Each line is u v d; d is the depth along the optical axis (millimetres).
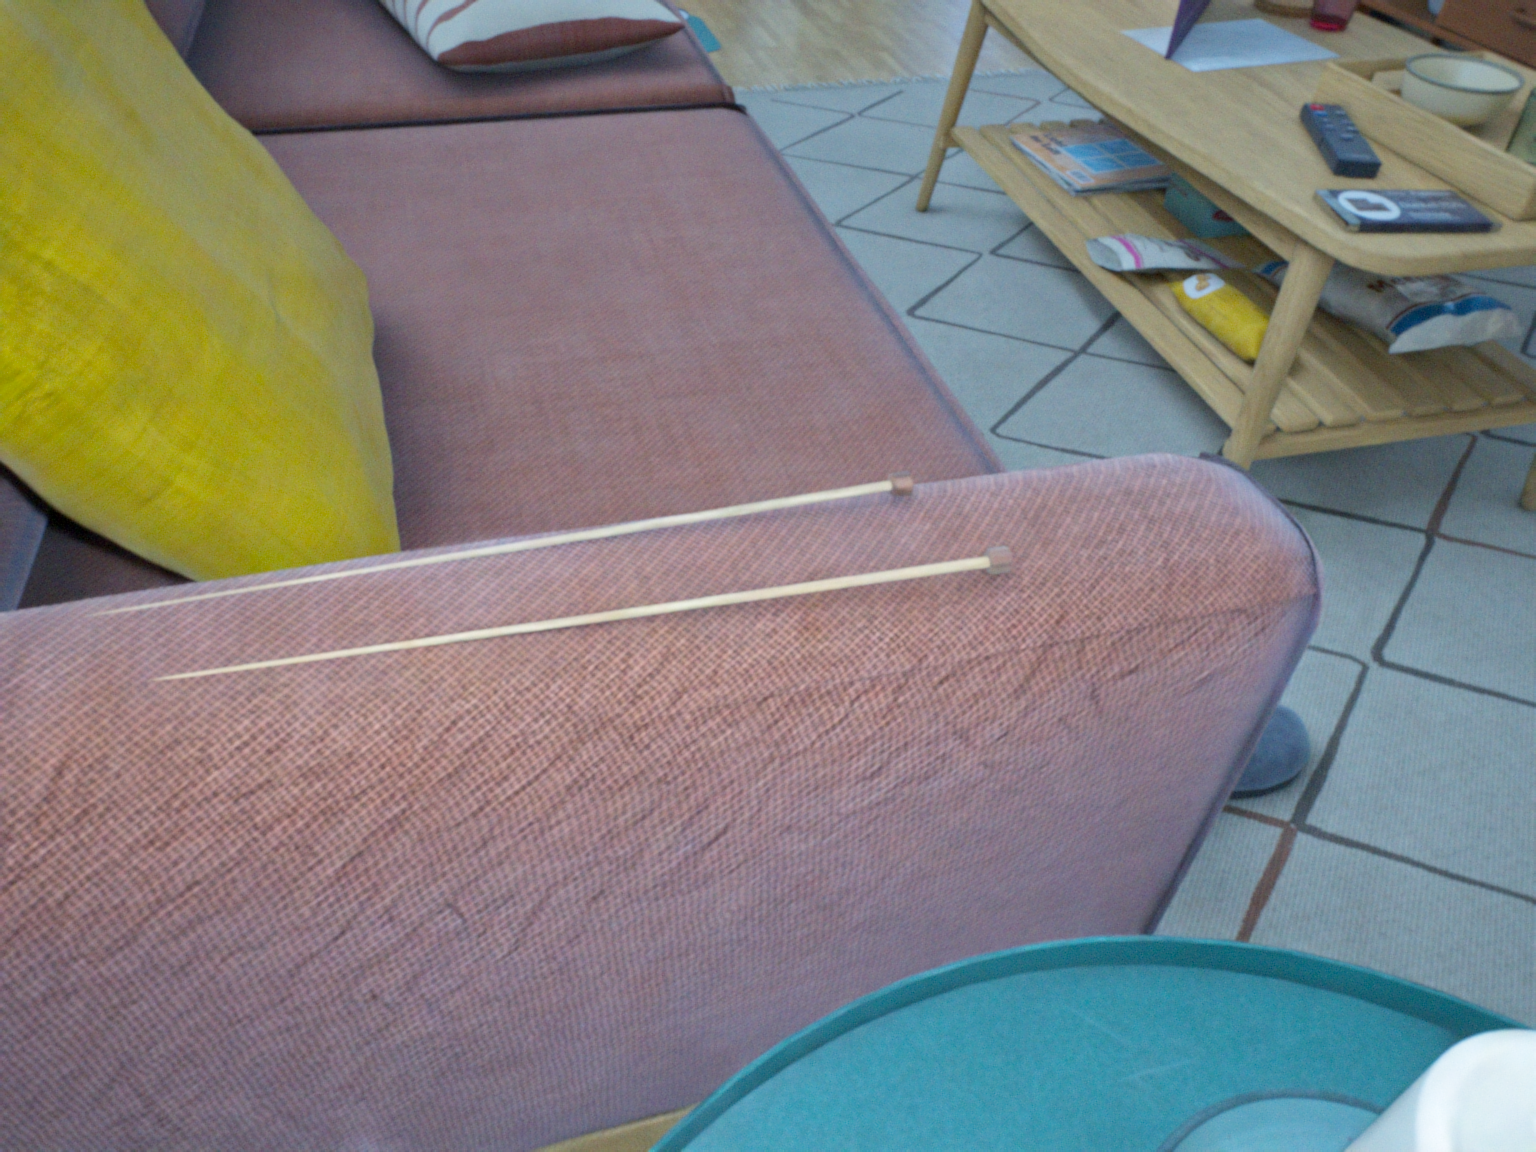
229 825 361
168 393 484
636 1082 551
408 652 374
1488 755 1128
